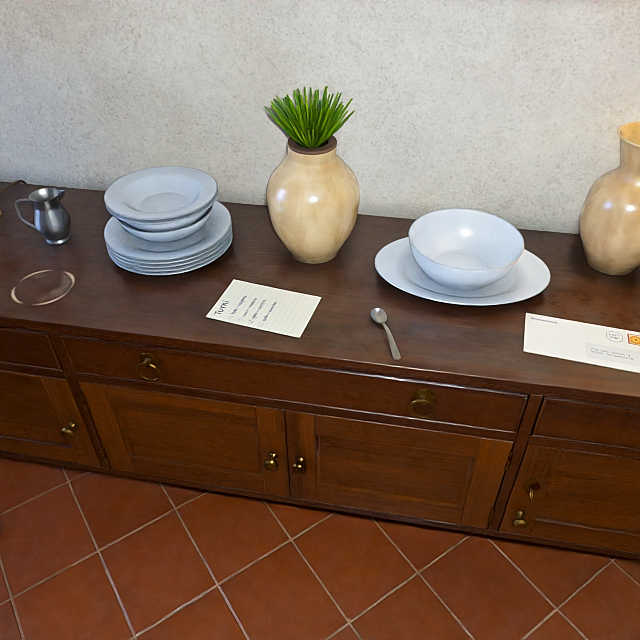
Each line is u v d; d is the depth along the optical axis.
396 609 1.682
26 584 1.739
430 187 1.384
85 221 1.417
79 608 1.687
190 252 1.210
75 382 1.281
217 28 1.244
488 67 1.197
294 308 1.165
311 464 1.314
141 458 1.424
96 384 1.273
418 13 1.158
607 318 1.140
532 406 1.081
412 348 1.079
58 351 1.226
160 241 1.223
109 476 2.021
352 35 1.205
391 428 1.190
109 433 1.380
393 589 1.727
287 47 1.243
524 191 1.349
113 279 1.241
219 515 1.908
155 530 1.869
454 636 1.626
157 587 1.732
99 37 1.302
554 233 1.369
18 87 1.413
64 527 1.878
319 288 1.215
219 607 1.688
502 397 1.080
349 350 1.075
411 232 1.208
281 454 1.311
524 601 1.698
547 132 1.257
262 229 1.387
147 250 1.238
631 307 1.165
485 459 1.198
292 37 1.229
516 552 1.809
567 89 1.196
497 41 1.164
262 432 1.273
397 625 1.649
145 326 1.127
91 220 1.420
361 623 1.653
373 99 1.279
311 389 1.159
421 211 1.428
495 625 1.648
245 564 1.784
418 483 1.299
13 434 1.470
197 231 1.297
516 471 1.204
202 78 1.318
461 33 1.167
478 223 1.267
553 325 1.122
